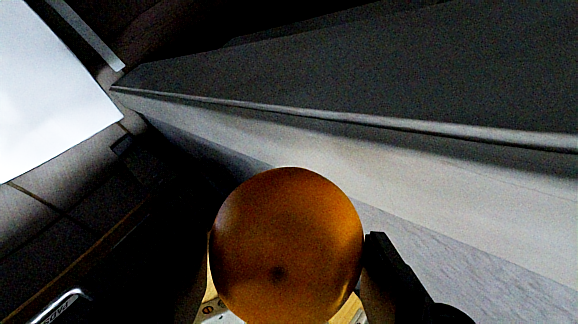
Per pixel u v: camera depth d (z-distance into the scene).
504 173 0.114
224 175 0.733
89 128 0.348
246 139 0.312
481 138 0.128
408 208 0.181
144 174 0.761
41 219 0.965
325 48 0.277
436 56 0.178
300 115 0.223
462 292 0.260
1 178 0.318
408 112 0.154
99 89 0.347
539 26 0.153
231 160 0.537
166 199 0.617
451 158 0.129
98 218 1.049
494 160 0.118
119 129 1.037
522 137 0.115
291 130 0.216
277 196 0.109
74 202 1.002
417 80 0.170
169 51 1.086
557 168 0.106
